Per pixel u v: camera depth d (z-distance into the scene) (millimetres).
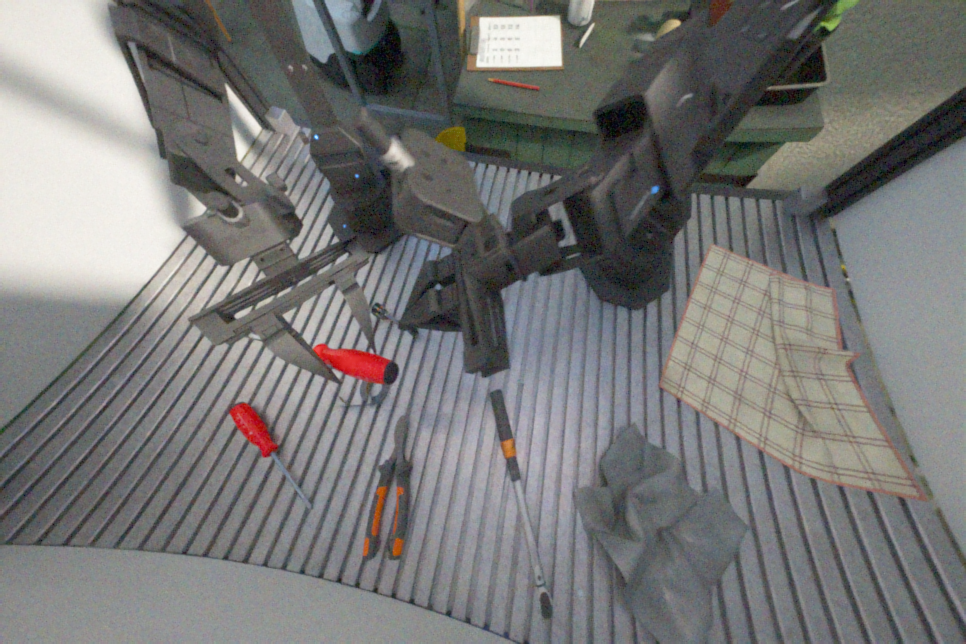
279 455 525
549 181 741
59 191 560
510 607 453
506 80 882
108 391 576
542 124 846
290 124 806
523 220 214
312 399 558
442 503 491
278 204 282
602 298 610
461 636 409
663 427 532
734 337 581
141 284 647
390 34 2343
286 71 482
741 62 207
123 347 604
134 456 540
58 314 576
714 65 206
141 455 536
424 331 601
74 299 585
